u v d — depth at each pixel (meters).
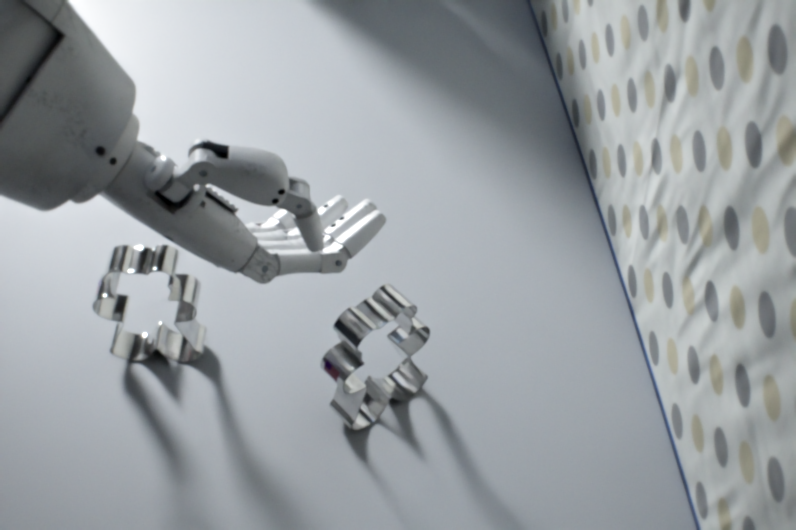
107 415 0.757
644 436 0.743
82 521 0.706
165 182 0.570
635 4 0.722
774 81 0.520
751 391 0.590
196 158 0.565
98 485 0.723
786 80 0.506
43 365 0.784
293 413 0.758
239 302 0.819
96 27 1.029
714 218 0.622
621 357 0.784
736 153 0.579
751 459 0.598
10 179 0.544
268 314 0.812
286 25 1.024
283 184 0.579
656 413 0.754
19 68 0.528
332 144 0.923
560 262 0.840
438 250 0.849
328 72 0.981
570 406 0.759
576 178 0.895
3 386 0.773
